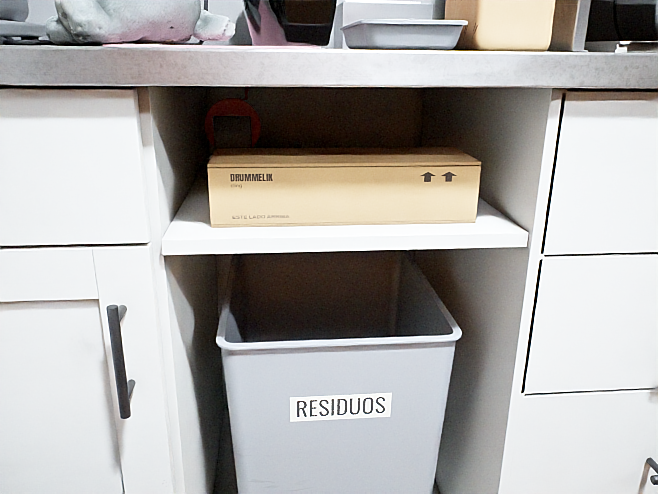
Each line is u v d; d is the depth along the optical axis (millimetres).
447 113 979
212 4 1053
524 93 677
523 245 677
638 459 791
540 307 697
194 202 785
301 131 1130
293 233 659
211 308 1107
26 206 597
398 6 916
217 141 923
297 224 683
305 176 665
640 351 733
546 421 755
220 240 638
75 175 592
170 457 720
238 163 654
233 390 769
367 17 916
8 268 617
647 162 649
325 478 838
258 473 822
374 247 659
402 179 678
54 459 709
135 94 579
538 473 782
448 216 699
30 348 658
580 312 705
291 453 815
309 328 1133
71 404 687
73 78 543
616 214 667
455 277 954
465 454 923
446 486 1033
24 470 710
